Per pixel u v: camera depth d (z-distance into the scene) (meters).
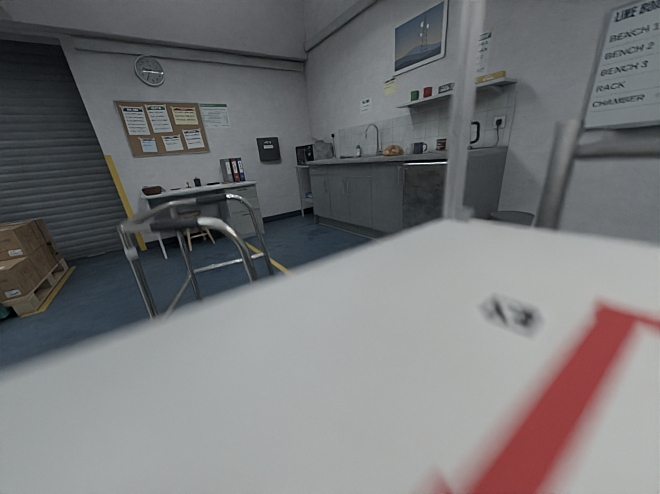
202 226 0.669
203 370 0.218
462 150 0.515
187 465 0.150
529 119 1.950
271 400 0.185
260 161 4.007
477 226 0.517
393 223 2.614
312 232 3.530
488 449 0.143
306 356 0.223
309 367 0.211
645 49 1.439
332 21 3.199
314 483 0.136
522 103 1.957
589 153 0.564
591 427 0.149
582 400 0.164
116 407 0.191
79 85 2.728
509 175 2.160
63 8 2.442
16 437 0.176
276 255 2.811
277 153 4.035
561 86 1.761
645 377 0.176
